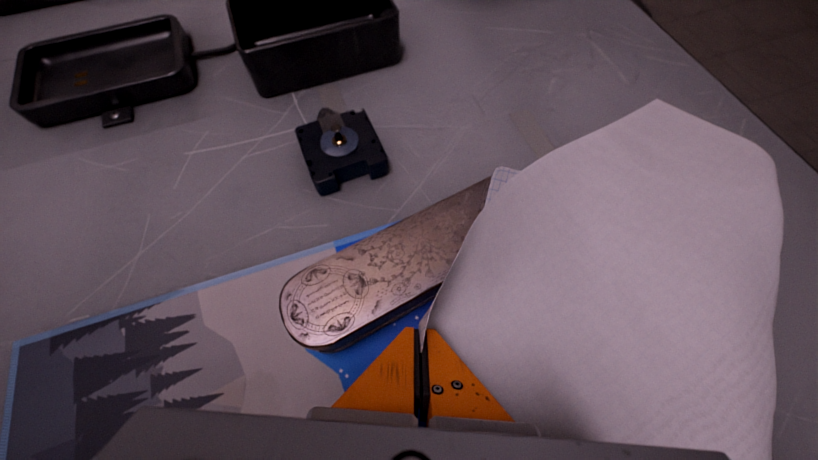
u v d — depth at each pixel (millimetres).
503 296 166
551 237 179
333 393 193
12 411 191
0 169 266
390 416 87
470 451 63
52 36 333
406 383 101
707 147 231
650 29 331
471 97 295
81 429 187
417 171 262
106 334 208
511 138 275
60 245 238
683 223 195
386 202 251
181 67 282
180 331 208
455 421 87
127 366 200
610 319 177
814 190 252
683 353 167
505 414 93
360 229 241
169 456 58
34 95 284
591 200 197
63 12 349
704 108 287
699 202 203
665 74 305
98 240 239
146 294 222
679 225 195
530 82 302
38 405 192
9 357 206
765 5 1822
